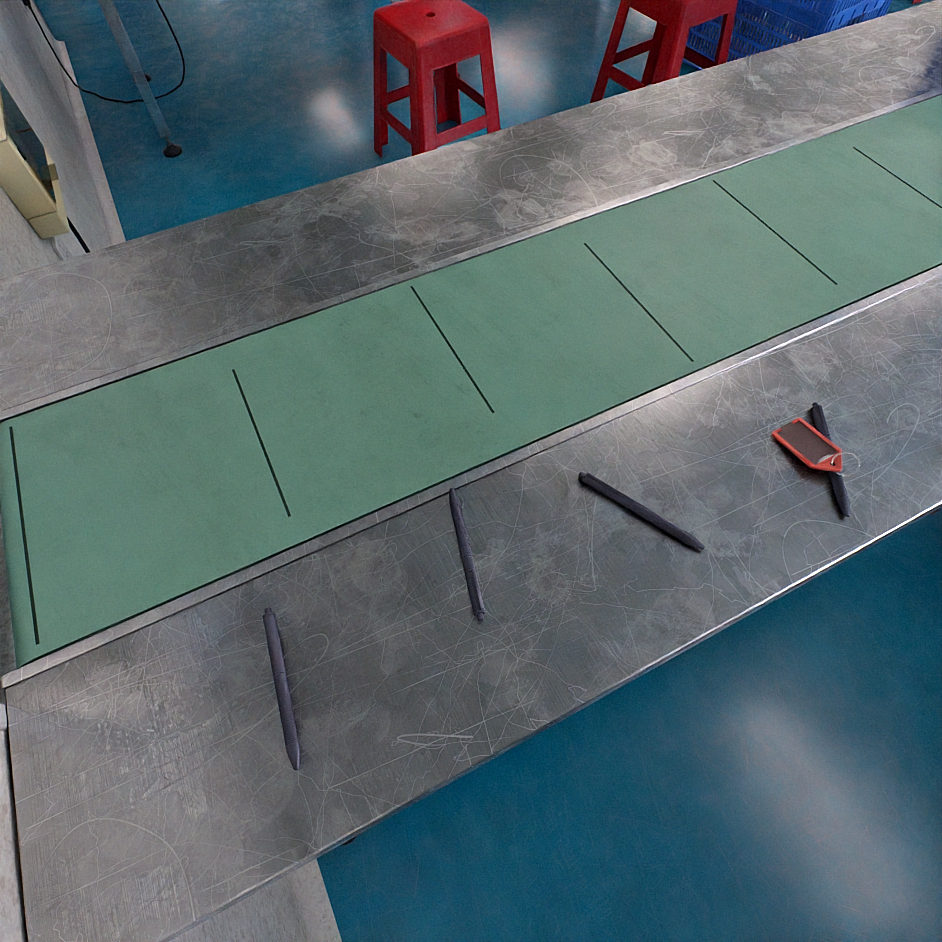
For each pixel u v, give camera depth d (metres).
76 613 0.560
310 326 0.747
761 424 0.662
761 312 0.750
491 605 0.559
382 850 1.110
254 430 0.666
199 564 0.584
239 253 0.819
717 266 0.795
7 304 0.773
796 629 1.313
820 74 1.045
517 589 0.567
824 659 1.279
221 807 0.476
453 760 0.492
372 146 2.284
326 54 2.656
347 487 0.627
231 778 0.487
